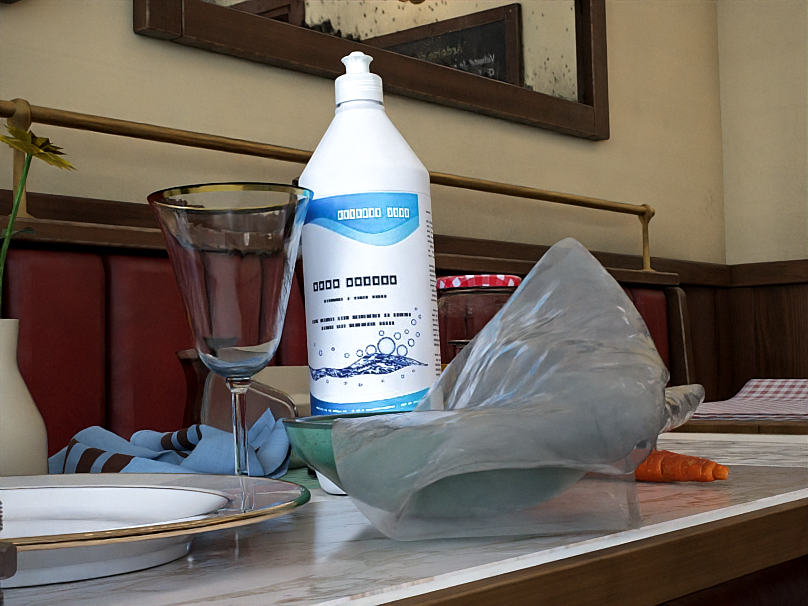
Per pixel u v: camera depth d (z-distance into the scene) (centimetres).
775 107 323.5
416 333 76.5
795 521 66.4
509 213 254.7
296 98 208.4
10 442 67.0
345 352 75.7
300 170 208.3
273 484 58.8
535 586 47.3
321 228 77.0
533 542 54.2
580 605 49.7
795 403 191.4
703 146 324.3
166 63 187.2
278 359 187.0
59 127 172.0
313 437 60.0
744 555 61.4
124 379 163.4
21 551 41.0
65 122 162.2
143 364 165.3
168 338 168.7
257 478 61.5
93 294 159.8
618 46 292.6
